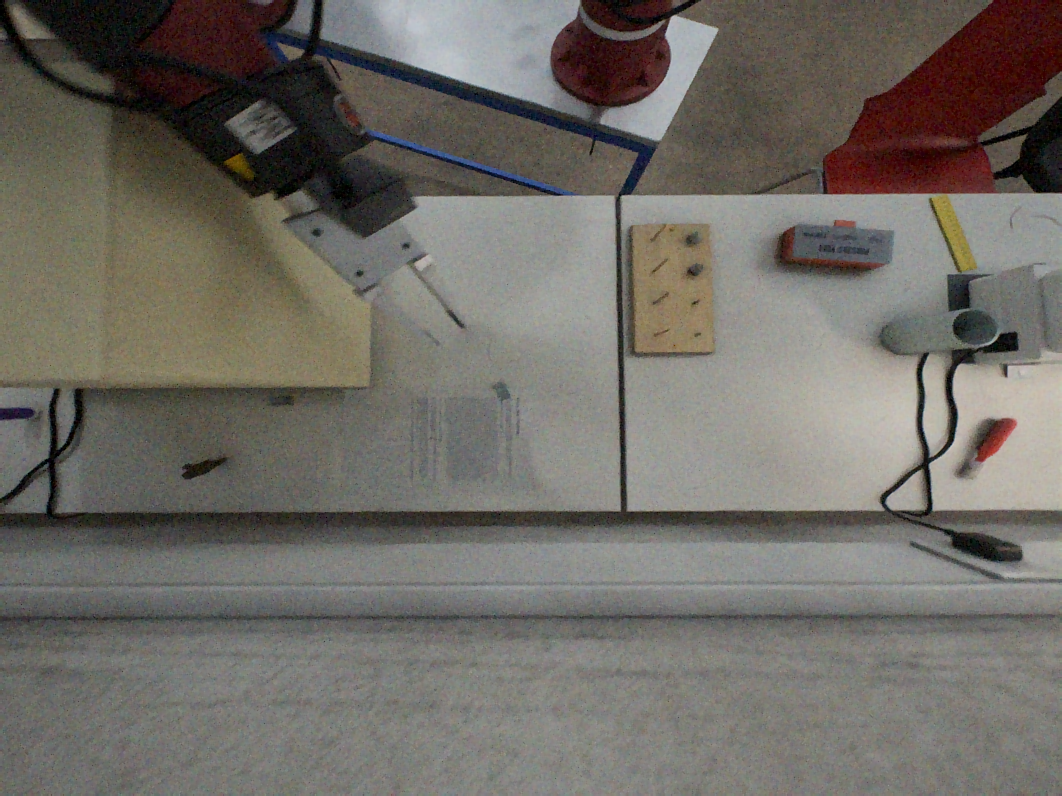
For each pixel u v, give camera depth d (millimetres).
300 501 514
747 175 1296
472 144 1304
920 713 236
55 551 416
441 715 236
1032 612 334
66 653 293
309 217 244
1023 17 598
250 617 339
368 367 516
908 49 1317
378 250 284
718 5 1327
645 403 519
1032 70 683
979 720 231
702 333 493
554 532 539
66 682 264
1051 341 439
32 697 251
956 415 511
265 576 358
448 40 585
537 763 205
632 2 450
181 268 233
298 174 213
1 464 517
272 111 186
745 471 514
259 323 302
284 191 231
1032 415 517
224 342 266
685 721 231
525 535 528
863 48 1318
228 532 543
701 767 203
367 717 235
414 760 207
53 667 278
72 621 334
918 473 513
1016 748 213
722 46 1319
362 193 173
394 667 277
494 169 1163
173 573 365
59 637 312
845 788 192
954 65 673
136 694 253
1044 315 446
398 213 191
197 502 514
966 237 530
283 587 339
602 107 579
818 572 362
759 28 1322
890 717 233
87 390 522
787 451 515
